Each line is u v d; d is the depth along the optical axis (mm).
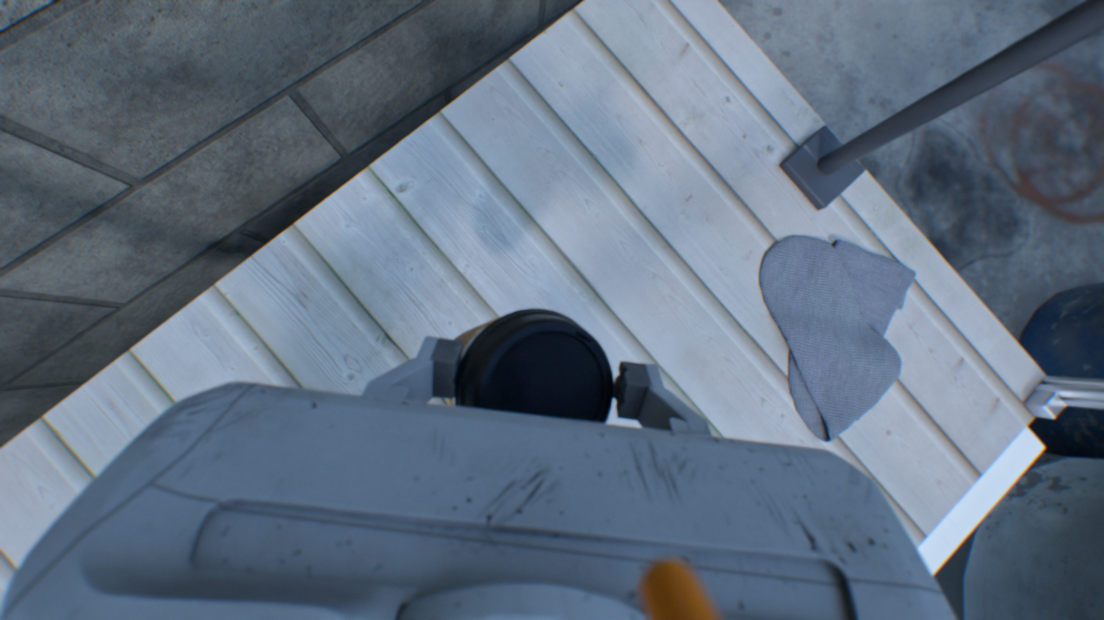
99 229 551
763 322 437
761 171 450
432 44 662
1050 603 794
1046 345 1232
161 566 87
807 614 100
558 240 425
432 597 84
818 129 457
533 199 426
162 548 90
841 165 421
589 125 437
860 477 134
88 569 80
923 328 452
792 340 424
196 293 815
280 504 104
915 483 437
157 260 669
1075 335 1177
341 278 403
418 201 416
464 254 415
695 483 124
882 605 102
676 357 426
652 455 130
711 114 450
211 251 737
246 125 564
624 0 452
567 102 437
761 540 112
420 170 418
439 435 126
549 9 784
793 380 431
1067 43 252
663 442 135
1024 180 1348
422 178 418
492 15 696
